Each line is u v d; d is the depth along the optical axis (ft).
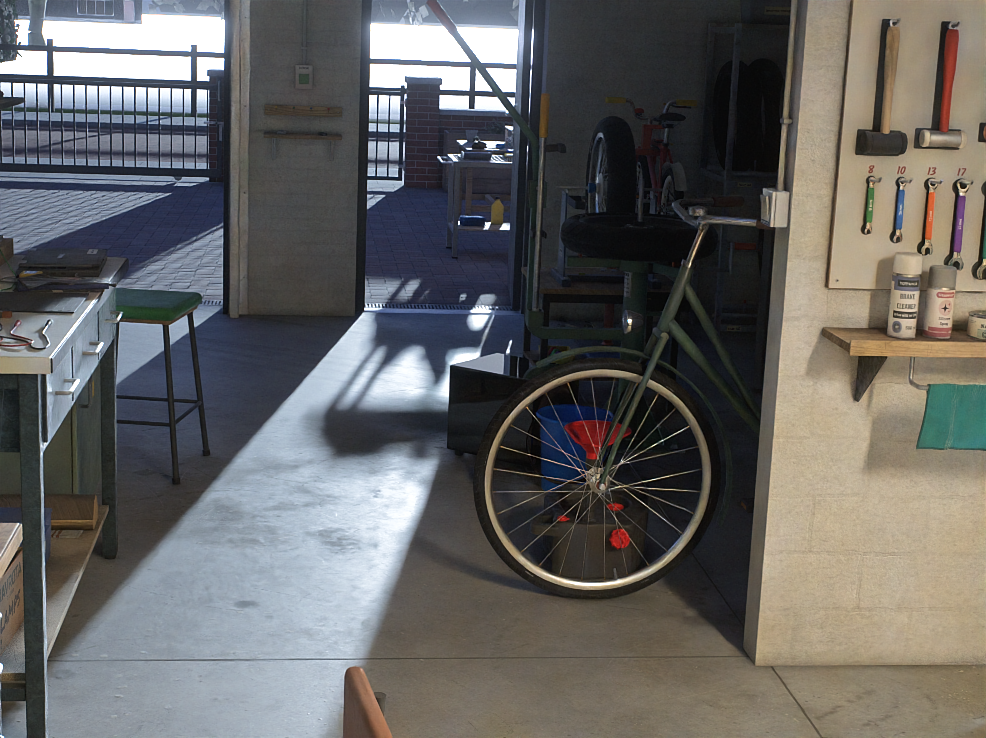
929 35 12.194
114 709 11.916
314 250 27.602
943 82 12.167
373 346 25.447
